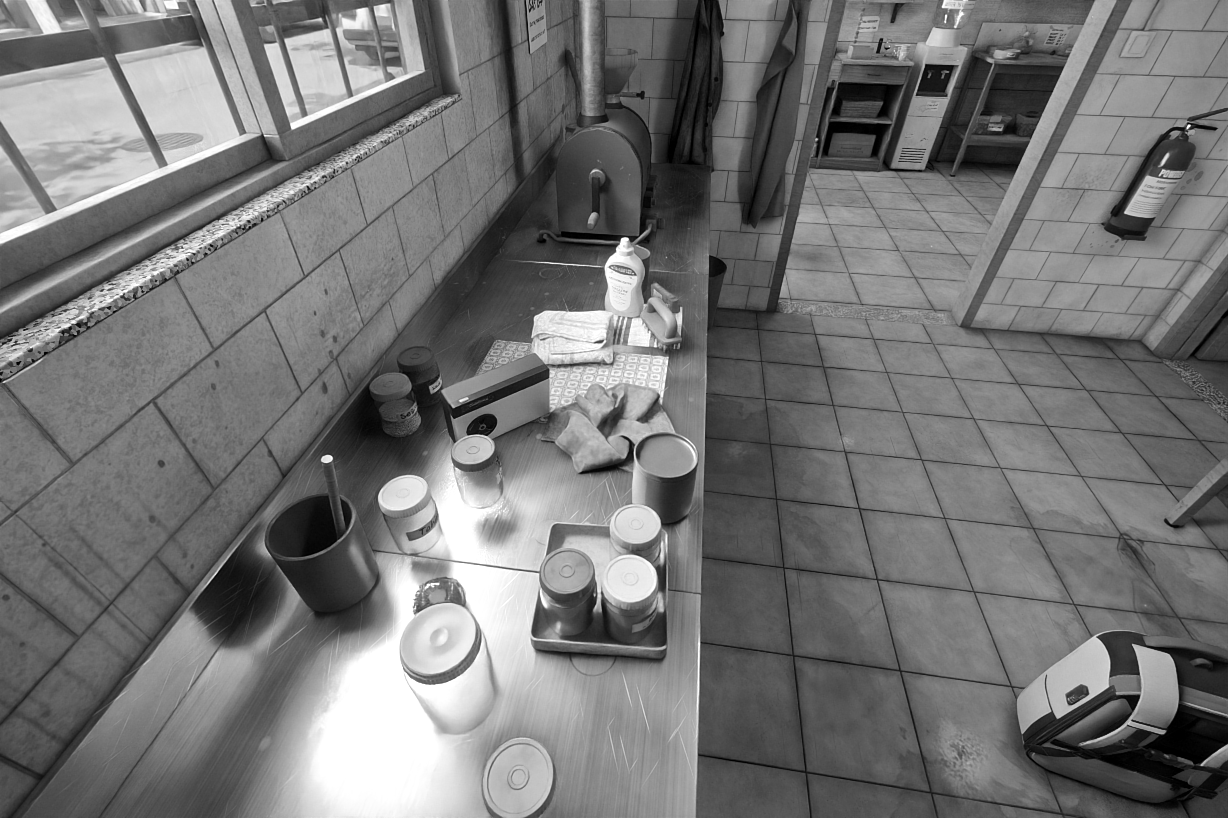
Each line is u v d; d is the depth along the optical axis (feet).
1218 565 6.112
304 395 2.848
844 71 15.085
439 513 2.951
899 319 10.069
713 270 9.567
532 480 3.137
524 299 4.719
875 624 5.552
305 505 2.486
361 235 3.207
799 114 8.136
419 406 3.598
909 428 7.808
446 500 3.020
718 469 7.170
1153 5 6.833
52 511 1.719
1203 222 8.276
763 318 10.064
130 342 1.913
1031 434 7.727
